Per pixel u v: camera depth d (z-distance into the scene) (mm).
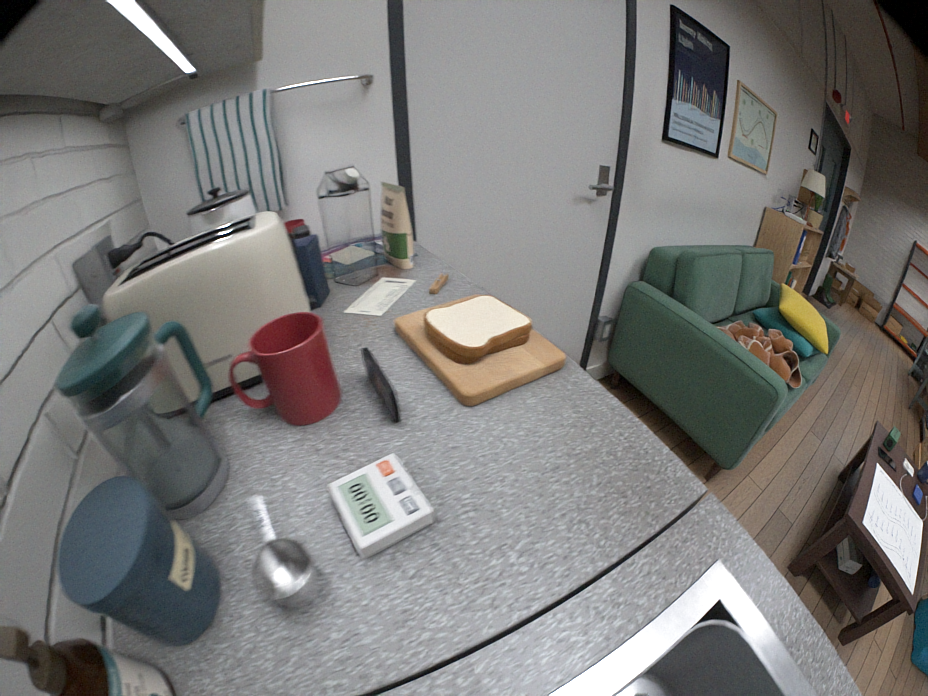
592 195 1090
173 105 404
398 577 266
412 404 399
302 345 319
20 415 169
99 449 309
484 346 400
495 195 960
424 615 245
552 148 908
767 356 1120
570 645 224
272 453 353
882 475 807
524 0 507
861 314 3254
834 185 2033
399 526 274
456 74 649
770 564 244
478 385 392
